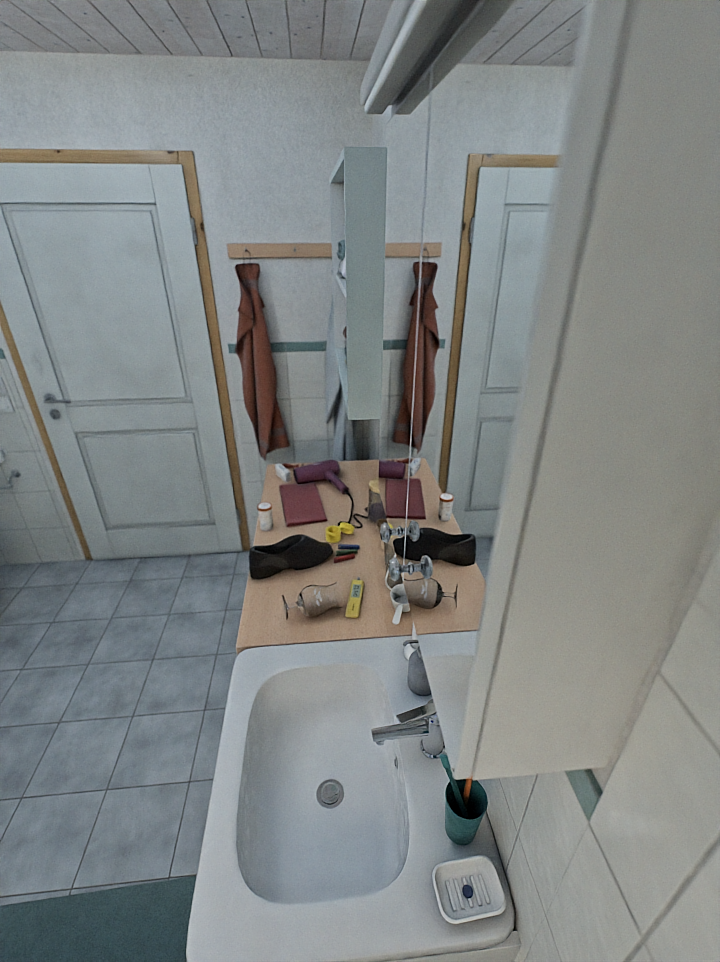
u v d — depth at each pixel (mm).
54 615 2518
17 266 2104
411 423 625
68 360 2324
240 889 779
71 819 1659
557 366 279
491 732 451
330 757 1109
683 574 370
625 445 306
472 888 775
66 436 2509
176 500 2766
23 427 2486
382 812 1000
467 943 723
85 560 2926
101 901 1454
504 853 802
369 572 1480
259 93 1913
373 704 1183
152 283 2192
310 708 1200
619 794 468
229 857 818
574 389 284
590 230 241
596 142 224
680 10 202
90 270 2142
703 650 354
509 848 778
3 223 2021
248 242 2170
